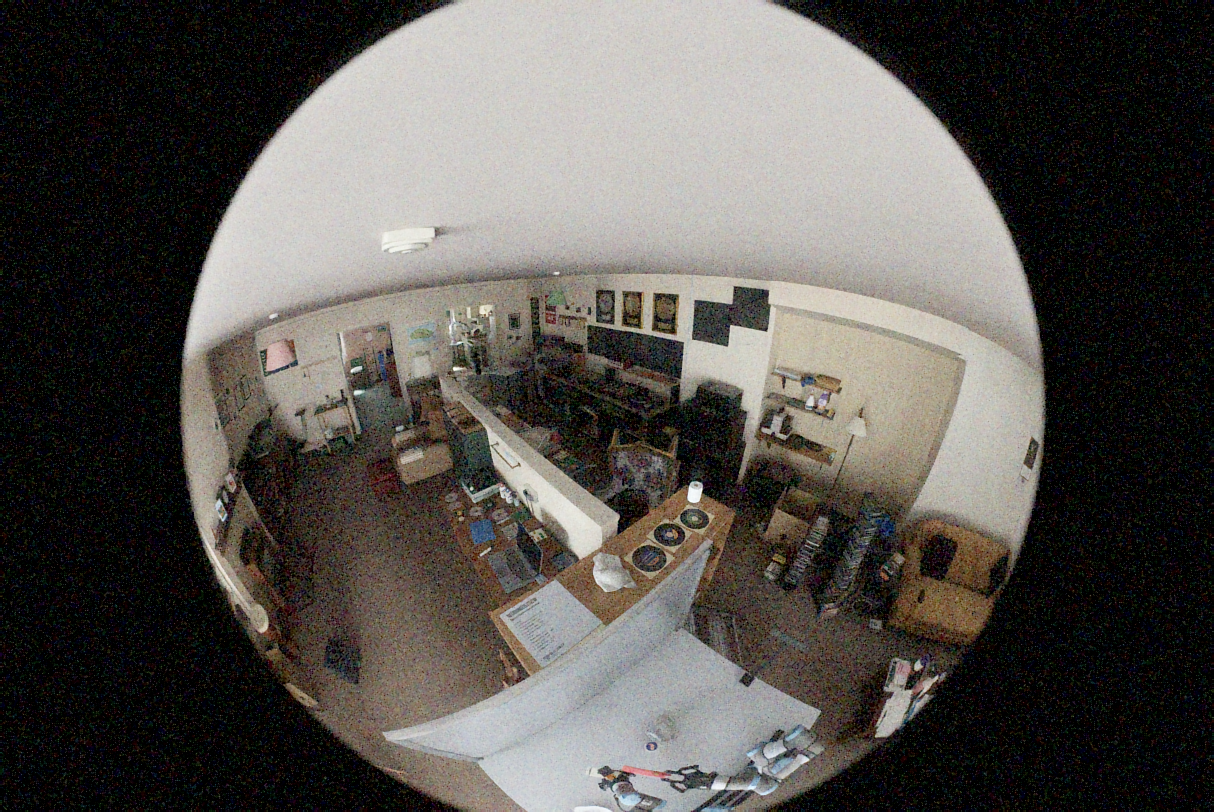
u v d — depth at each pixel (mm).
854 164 145
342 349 6786
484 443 2531
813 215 332
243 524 1150
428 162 190
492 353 7193
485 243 761
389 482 3064
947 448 1631
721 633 1662
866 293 1555
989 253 107
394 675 1218
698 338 3579
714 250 944
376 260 663
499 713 499
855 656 1297
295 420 3535
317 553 2015
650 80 108
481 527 2003
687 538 1481
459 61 67
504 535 1960
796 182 233
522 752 613
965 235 128
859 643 1394
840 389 2650
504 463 2382
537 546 1628
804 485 3300
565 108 143
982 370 1205
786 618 1859
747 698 840
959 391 1476
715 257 1171
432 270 1384
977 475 1317
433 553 2482
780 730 611
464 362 9278
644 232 696
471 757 489
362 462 3766
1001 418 1039
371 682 1060
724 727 721
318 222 218
